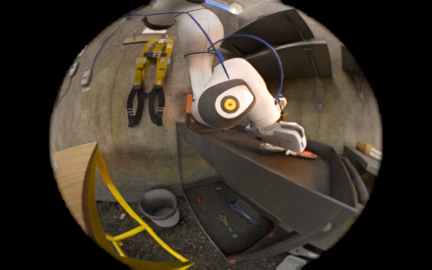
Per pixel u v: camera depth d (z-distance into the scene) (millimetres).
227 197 768
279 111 196
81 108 205
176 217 523
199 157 872
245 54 645
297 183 62
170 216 449
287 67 317
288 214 60
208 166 955
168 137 683
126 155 535
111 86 333
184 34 95
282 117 236
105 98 336
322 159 230
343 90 141
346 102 150
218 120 149
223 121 150
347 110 157
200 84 226
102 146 404
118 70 310
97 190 362
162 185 751
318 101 307
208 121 154
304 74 308
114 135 454
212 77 153
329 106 257
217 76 144
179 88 612
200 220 502
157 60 414
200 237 429
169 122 656
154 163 672
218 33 104
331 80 185
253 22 192
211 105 136
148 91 508
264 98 171
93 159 113
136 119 483
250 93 144
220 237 363
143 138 585
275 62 312
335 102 216
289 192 67
